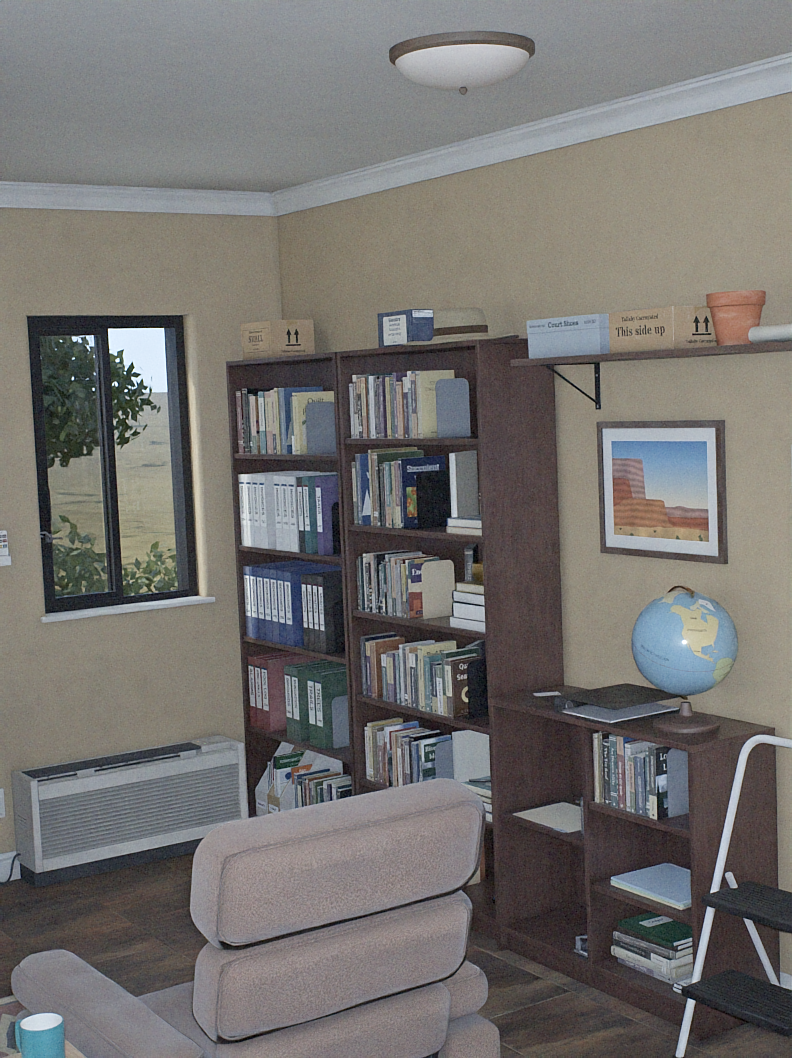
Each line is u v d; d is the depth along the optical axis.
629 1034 4.369
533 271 5.172
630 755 4.493
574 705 4.791
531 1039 4.363
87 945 5.274
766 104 4.272
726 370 4.480
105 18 3.441
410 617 5.438
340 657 5.822
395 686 5.566
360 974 2.969
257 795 6.492
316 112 4.686
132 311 6.217
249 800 6.511
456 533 5.139
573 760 5.174
